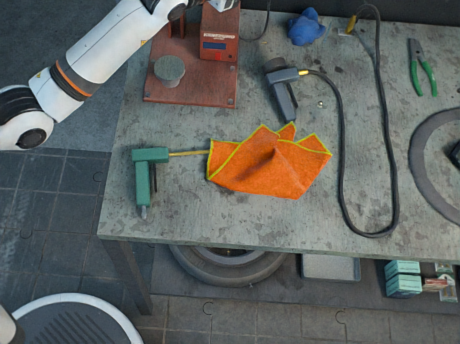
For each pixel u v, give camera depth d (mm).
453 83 1191
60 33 2303
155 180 1001
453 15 1253
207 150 1043
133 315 1719
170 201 1001
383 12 1257
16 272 1767
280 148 1066
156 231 968
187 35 1198
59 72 748
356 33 1246
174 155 1035
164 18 737
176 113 1103
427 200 1036
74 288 1751
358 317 1762
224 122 1099
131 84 1133
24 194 1910
